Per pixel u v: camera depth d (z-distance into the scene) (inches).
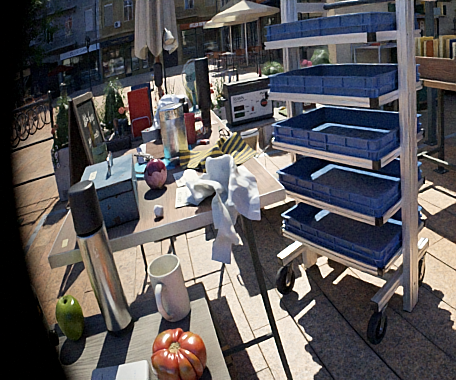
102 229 18.03
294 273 66.34
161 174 32.34
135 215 25.77
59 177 92.77
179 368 15.61
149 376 15.90
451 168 103.12
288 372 42.52
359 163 50.17
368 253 53.58
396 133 54.18
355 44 205.23
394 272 58.51
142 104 53.64
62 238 20.53
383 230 63.06
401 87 51.74
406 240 56.79
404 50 50.32
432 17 140.73
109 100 111.59
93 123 84.33
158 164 32.21
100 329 18.22
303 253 72.15
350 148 50.98
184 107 51.84
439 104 116.69
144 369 15.85
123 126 57.66
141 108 53.59
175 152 38.97
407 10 49.83
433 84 87.47
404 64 50.76
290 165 64.85
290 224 63.12
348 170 68.99
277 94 57.16
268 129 159.36
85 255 16.52
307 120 68.30
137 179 35.35
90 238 16.75
